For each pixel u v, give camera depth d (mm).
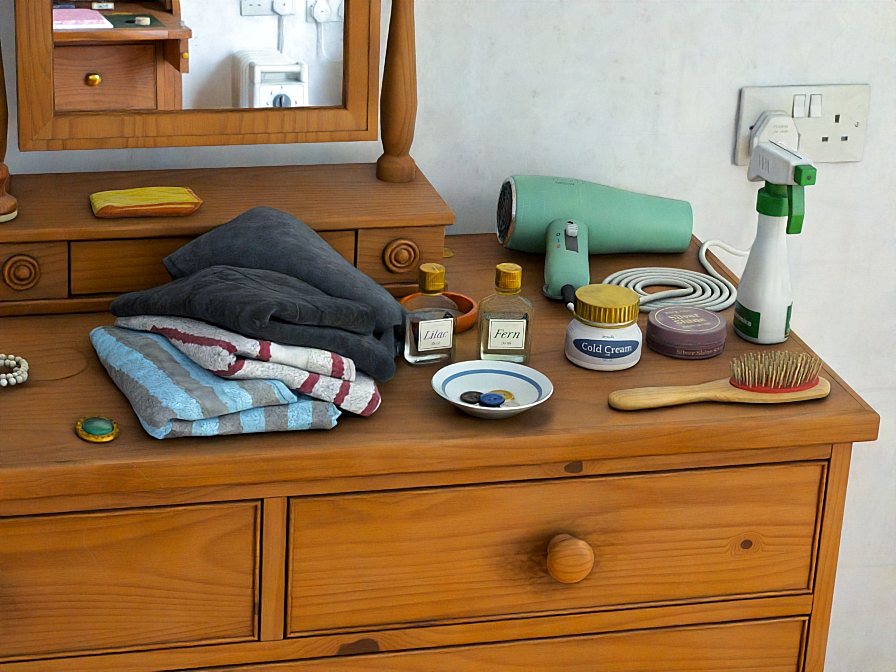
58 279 2116
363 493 1928
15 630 1896
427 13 2310
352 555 1950
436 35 2321
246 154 2318
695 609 2058
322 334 1930
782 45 2423
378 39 2196
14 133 2250
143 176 2239
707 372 2076
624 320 2053
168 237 2129
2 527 1858
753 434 1985
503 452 1929
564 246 2240
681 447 1972
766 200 2101
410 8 2204
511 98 2368
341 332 1948
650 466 1989
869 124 2485
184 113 2174
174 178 2238
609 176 2430
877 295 2569
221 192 2206
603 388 2030
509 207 2299
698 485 2011
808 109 2449
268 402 1891
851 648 2747
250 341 1897
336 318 1940
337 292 2029
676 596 2050
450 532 1966
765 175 2103
